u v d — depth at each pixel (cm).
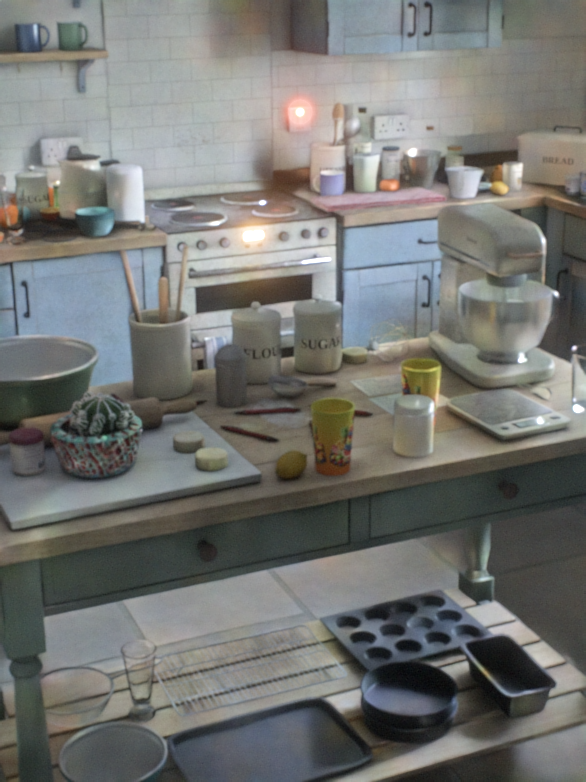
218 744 270.0
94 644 342.3
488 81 502.6
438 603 324.9
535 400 267.2
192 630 348.7
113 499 216.8
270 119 470.5
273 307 430.1
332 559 388.1
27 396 243.3
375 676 283.9
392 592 367.9
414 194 448.1
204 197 462.2
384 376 282.9
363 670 297.0
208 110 459.8
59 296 398.9
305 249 428.2
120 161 452.5
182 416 254.5
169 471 228.0
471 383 277.9
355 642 308.4
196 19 447.7
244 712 281.3
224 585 372.9
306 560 235.7
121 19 437.1
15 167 438.2
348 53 440.8
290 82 469.2
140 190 405.5
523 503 252.6
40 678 281.6
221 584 373.5
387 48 446.1
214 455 228.6
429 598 325.7
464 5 454.0
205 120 460.5
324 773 257.1
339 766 262.4
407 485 234.0
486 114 506.9
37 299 396.4
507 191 462.3
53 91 435.4
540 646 306.2
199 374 285.7
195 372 287.1
